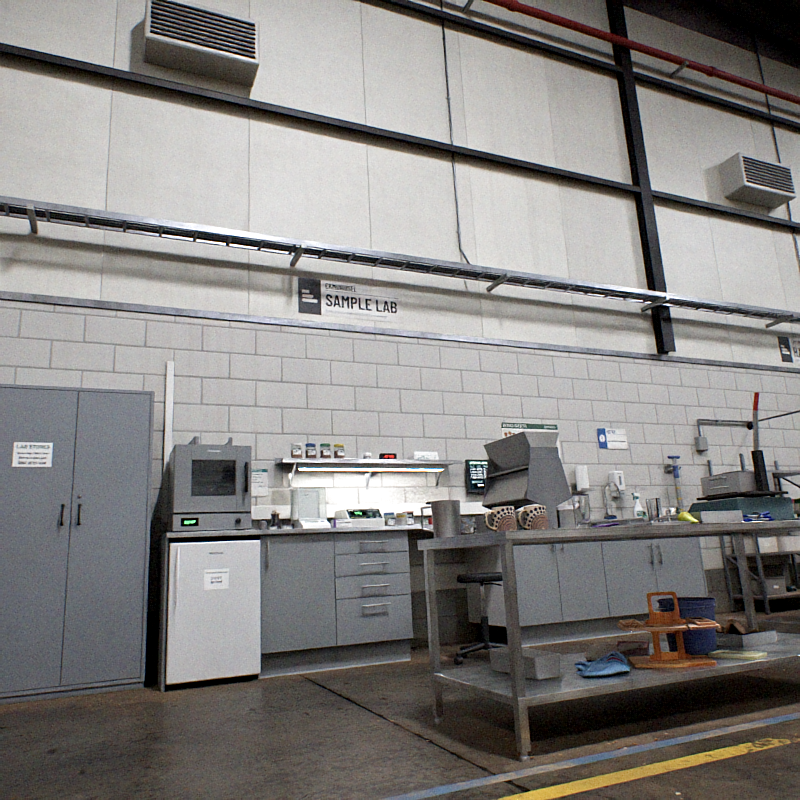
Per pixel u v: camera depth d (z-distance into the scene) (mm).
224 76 5664
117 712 3368
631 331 6960
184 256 5224
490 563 5201
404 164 6287
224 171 5530
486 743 2468
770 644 3138
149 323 4997
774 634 3191
